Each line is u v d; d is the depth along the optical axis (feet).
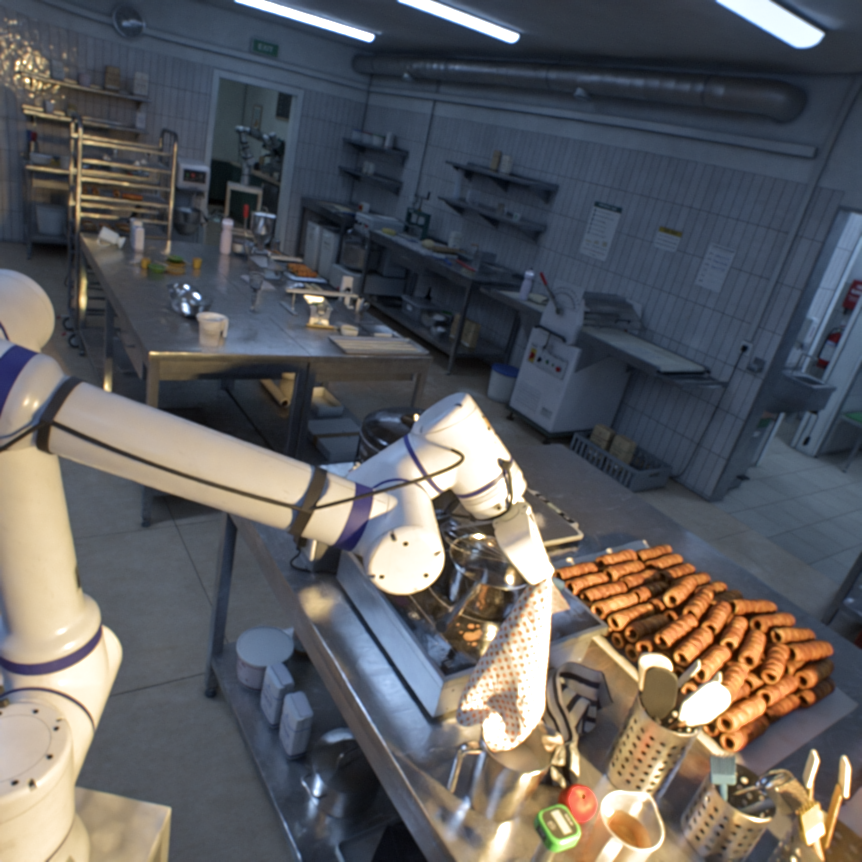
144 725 6.601
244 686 6.520
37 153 20.743
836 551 14.003
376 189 26.371
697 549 6.777
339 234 26.245
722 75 13.191
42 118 21.011
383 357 10.421
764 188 13.423
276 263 13.955
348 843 5.206
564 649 4.490
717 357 14.575
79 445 2.253
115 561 8.759
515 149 19.568
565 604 3.331
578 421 16.057
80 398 2.259
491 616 4.445
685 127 14.727
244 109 38.412
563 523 6.451
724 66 13.524
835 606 10.772
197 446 2.370
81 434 2.196
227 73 23.319
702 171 14.579
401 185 24.727
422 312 21.082
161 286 11.235
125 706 6.752
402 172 24.726
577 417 15.960
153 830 3.489
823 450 20.098
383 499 2.633
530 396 16.167
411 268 20.493
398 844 5.257
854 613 10.531
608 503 7.307
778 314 13.373
